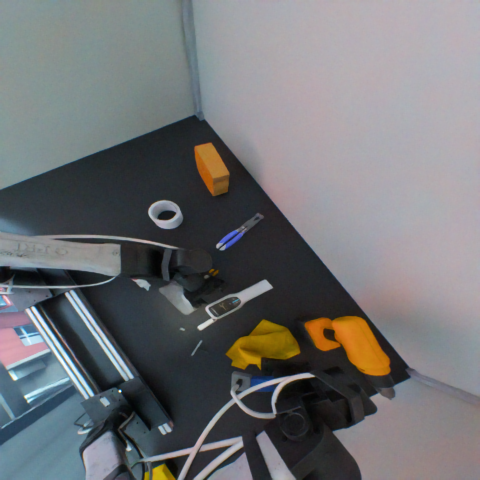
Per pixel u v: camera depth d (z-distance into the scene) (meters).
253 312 0.549
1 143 0.469
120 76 0.442
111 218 0.571
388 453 0.383
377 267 0.407
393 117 0.236
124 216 0.572
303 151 0.376
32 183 0.579
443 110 0.201
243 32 0.325
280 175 0.476
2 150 0.484
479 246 0.247
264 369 0.350
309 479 0.161
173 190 0.581
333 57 0.248
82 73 0.411
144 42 0.405
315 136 0.336
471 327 0.322
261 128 0.429
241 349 0.502
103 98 0.468
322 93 0.284
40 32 0.340
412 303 0.391
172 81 0.494
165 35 0.408
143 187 0.581
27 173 0.564
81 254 0.241
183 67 0.475
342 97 0.267
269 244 0.567
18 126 0.452
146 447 0.514
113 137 0.568
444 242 0.276
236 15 0.316
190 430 0.519
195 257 0.294
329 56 0.250
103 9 0.344
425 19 0.176
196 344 0.539
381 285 0.430
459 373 0.405
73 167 0.585
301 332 0.525
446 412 0.411
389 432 0.420
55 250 0.224
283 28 0.273
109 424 0.390
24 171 0.555
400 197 0.286
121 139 0.583
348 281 0.520
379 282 0.429
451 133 0.206
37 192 0.577
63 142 0.525
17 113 0.429
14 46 0.342
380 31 0.202
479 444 0.338
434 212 0.263
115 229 0.568
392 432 0.418
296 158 0.401
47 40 0.351
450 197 0.240
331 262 0.530
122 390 0.492
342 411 0.206
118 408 0.473
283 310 0.550
